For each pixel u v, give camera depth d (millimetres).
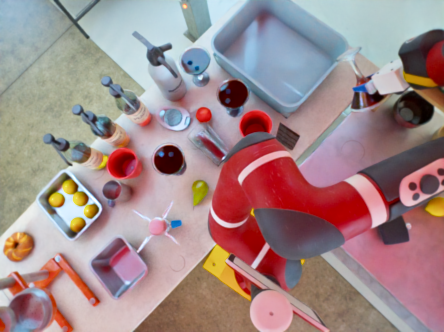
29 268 1110
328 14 1325
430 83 557
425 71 551
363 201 463
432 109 977
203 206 1077
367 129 1059
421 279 954
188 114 1130
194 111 1146
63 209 1131
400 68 619
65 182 1120
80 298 1069
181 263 1050
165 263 1057
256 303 597
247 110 1122
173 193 1098
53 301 894
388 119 1057
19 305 904
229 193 657
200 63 1034
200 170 1102
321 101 1096
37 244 1123
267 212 484
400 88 633
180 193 1095
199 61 1036
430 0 937
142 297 1045
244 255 845
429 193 458
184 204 1086
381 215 467
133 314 1038
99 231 1104
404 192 460
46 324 871
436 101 804
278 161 506
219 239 861
